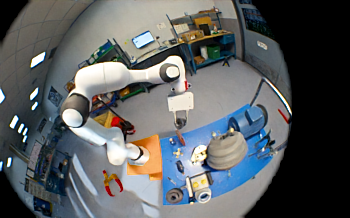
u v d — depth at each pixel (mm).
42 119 4778
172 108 447
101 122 2006
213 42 1547
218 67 1553
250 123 169
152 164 579
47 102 3686
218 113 1042
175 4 1017
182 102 421
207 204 318
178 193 265
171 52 2064
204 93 1432
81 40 1717
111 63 254
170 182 371
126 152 430
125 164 1367
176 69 332
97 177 1382
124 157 390
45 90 2966
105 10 1185
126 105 2650
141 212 595
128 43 1919
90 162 1807
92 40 1784
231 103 951
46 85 2740
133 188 970
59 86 2870
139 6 1172
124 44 1936
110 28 1600
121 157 376
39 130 4139
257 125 140
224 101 1066
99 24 1469
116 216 587
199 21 1106
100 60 2268
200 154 341
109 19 1404
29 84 1283
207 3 663
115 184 1130
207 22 1046
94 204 844
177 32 1604
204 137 443
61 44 1622
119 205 774
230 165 138
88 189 1192
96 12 1179
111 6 1119
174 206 524
